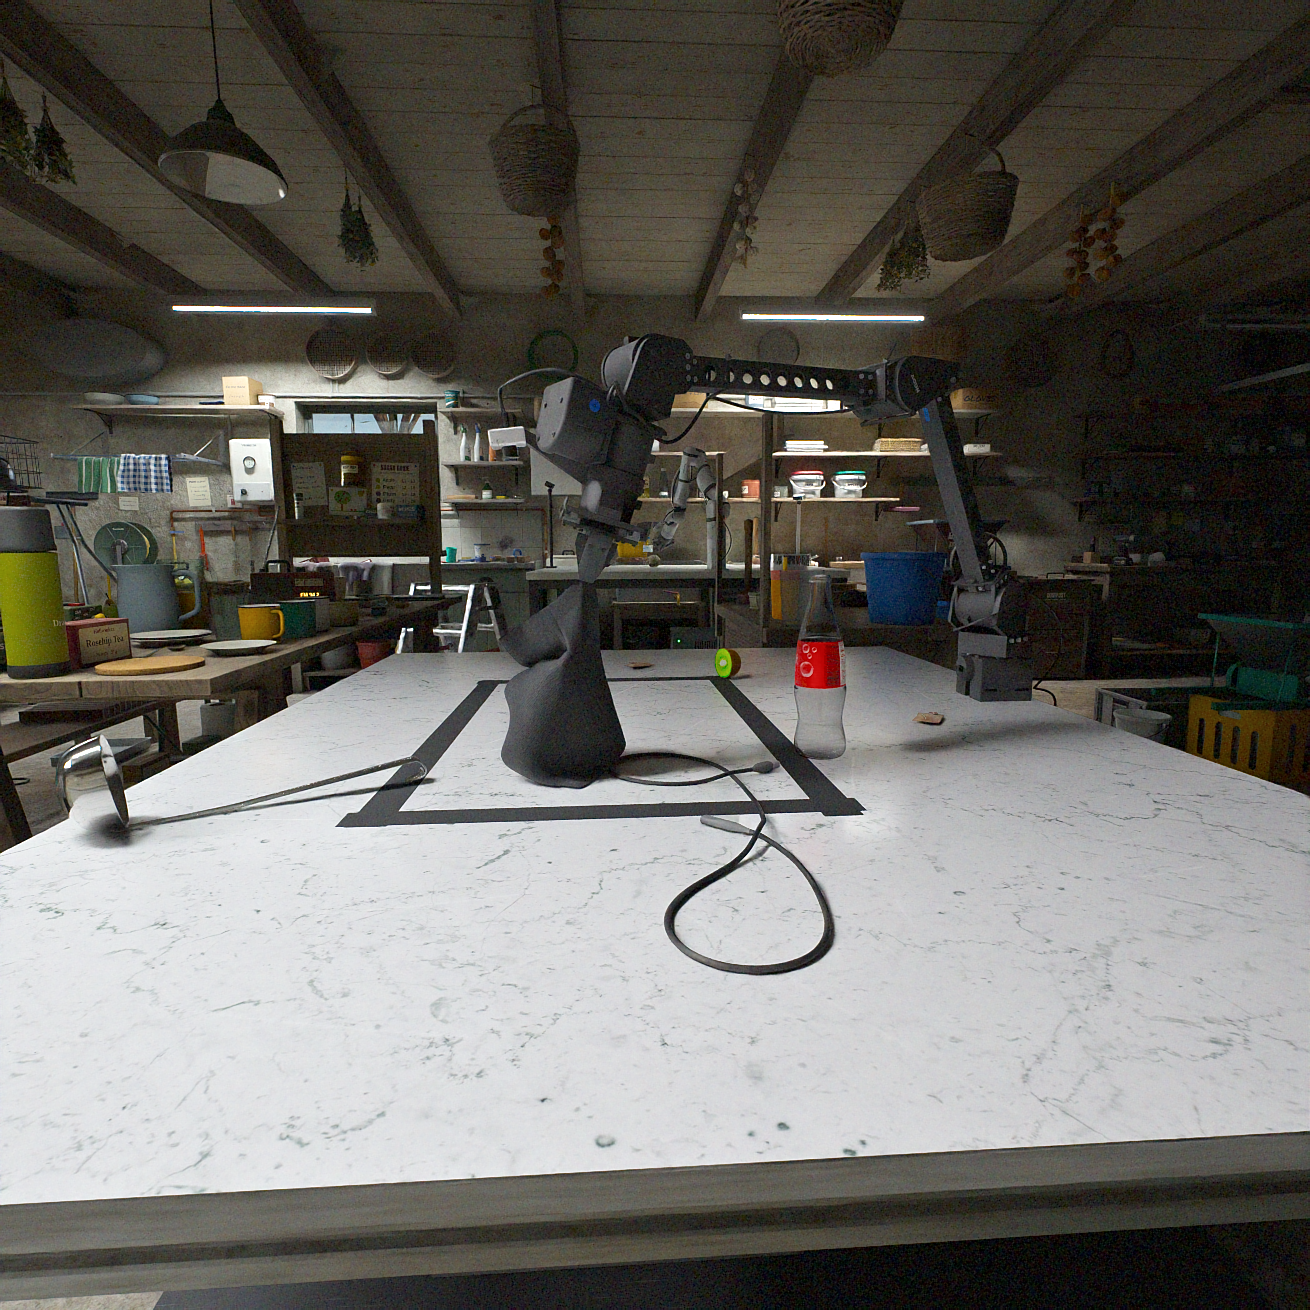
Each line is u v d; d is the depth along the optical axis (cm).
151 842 64.2
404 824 67.9
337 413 559.9
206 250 459.9
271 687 152.7
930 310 558.5
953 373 102.2
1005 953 45.9
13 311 523.1
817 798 74.2
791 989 42.3
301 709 117.0
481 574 509.5
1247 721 312.8
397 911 51.7
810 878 55.4
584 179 374.0
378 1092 34.5
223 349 534.3
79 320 509.3
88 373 514.2
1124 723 346.3
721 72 290.5
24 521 116.7
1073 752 90.1
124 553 531.3
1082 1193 33.7
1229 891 53.9
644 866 58.7
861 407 99.0
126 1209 29.0
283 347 536.4
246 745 95.7
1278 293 551.1
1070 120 324.6
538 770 78.2
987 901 52.6
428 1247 31.3
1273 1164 32.0
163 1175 30.0
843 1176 30.8
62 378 530.9
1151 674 566.1
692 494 567.4
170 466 494.2
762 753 90.5
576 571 376.5
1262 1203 33.4
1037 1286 75.8
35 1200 28.9
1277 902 52.2
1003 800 73.3
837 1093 34.2
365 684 138.3
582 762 81.0
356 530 314.4
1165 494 571.5
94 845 63.6
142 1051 37.4
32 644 118.6
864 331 558.1
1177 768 83.4
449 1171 30.1
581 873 57.5
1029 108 283.3
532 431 536.5
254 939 48.1
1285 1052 36.8
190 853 61.8
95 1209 29.0
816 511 574.5
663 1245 31.9
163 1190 29.3
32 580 117.8
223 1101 34.0
